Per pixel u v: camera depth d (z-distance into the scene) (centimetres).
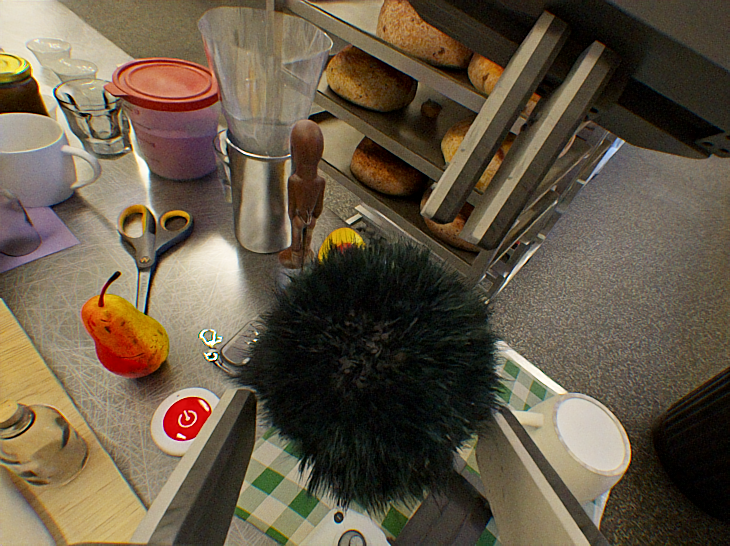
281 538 31.3
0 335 36.4
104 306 31.0
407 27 68.4
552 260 204.2
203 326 42.7
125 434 34.2
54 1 90.4
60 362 37.1
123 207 52.0
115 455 33.0
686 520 126.3
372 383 9.5
